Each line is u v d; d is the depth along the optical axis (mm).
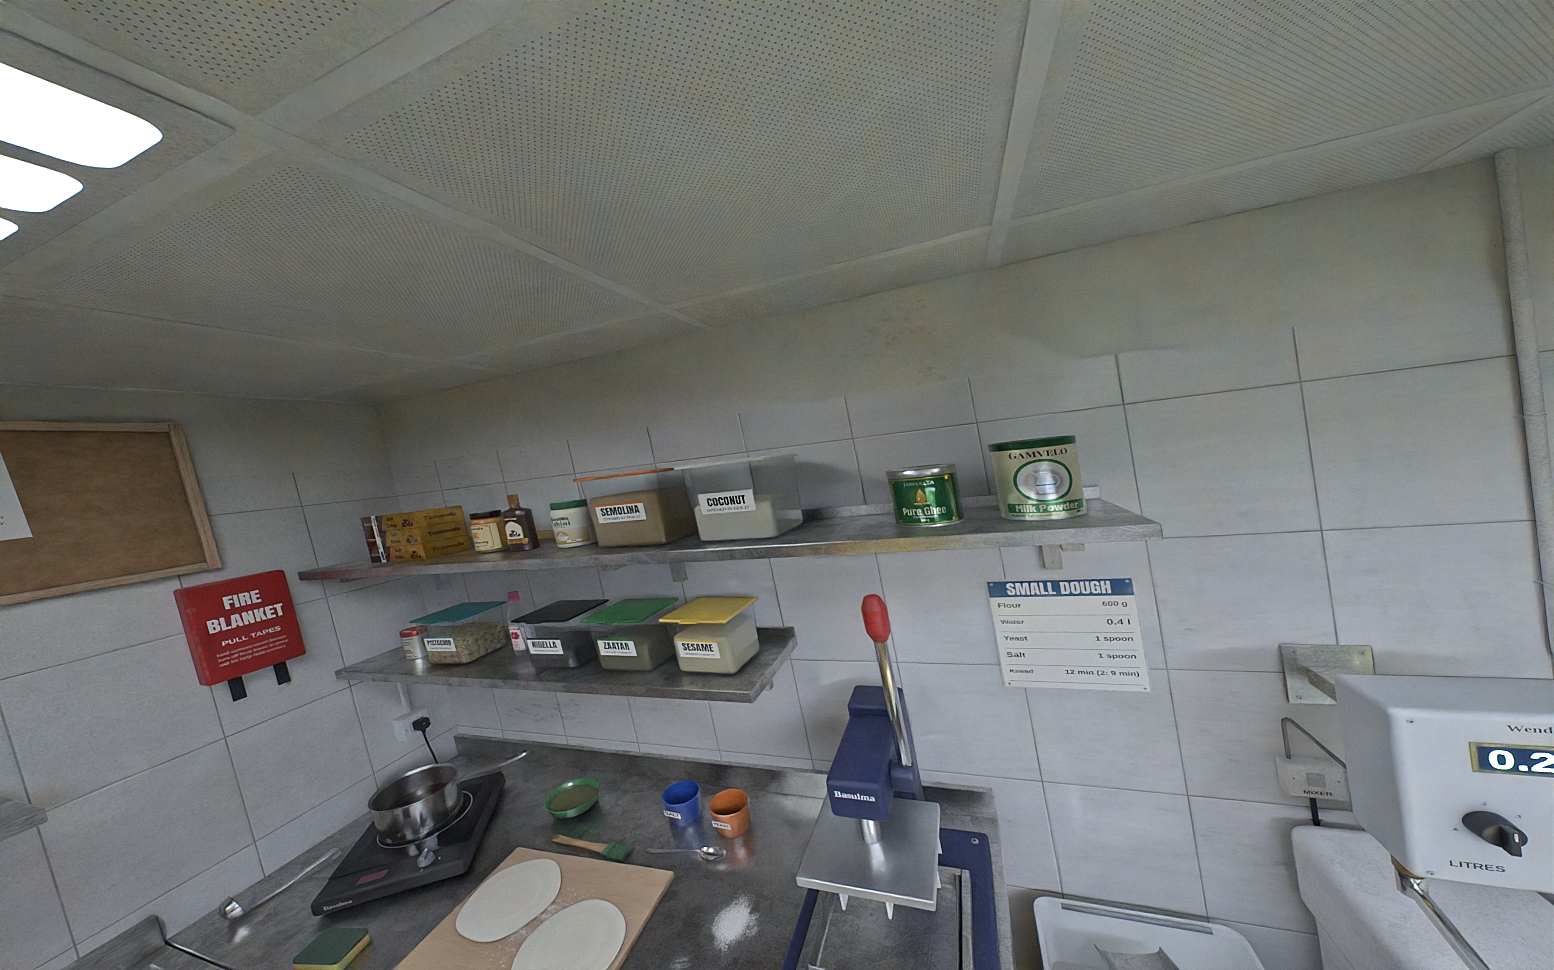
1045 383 949
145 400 1114
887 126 502
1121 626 954
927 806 863
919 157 563
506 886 1016
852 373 1070
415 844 1138
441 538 1267
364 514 1473
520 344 1097
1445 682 609
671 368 1208
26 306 661
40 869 896
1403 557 814
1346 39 453
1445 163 738
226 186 472
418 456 1524
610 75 397
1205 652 920
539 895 985
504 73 383
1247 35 434
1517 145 707
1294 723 846
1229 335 855
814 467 1117
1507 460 761
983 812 1071
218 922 1036
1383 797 605
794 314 1094
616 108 433
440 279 727
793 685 1202
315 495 1370
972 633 1051
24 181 426
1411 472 798
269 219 532
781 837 1086
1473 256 750
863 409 1066
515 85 396
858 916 849
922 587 1073
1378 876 748
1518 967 613
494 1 324
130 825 994
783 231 704
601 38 363
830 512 1104
